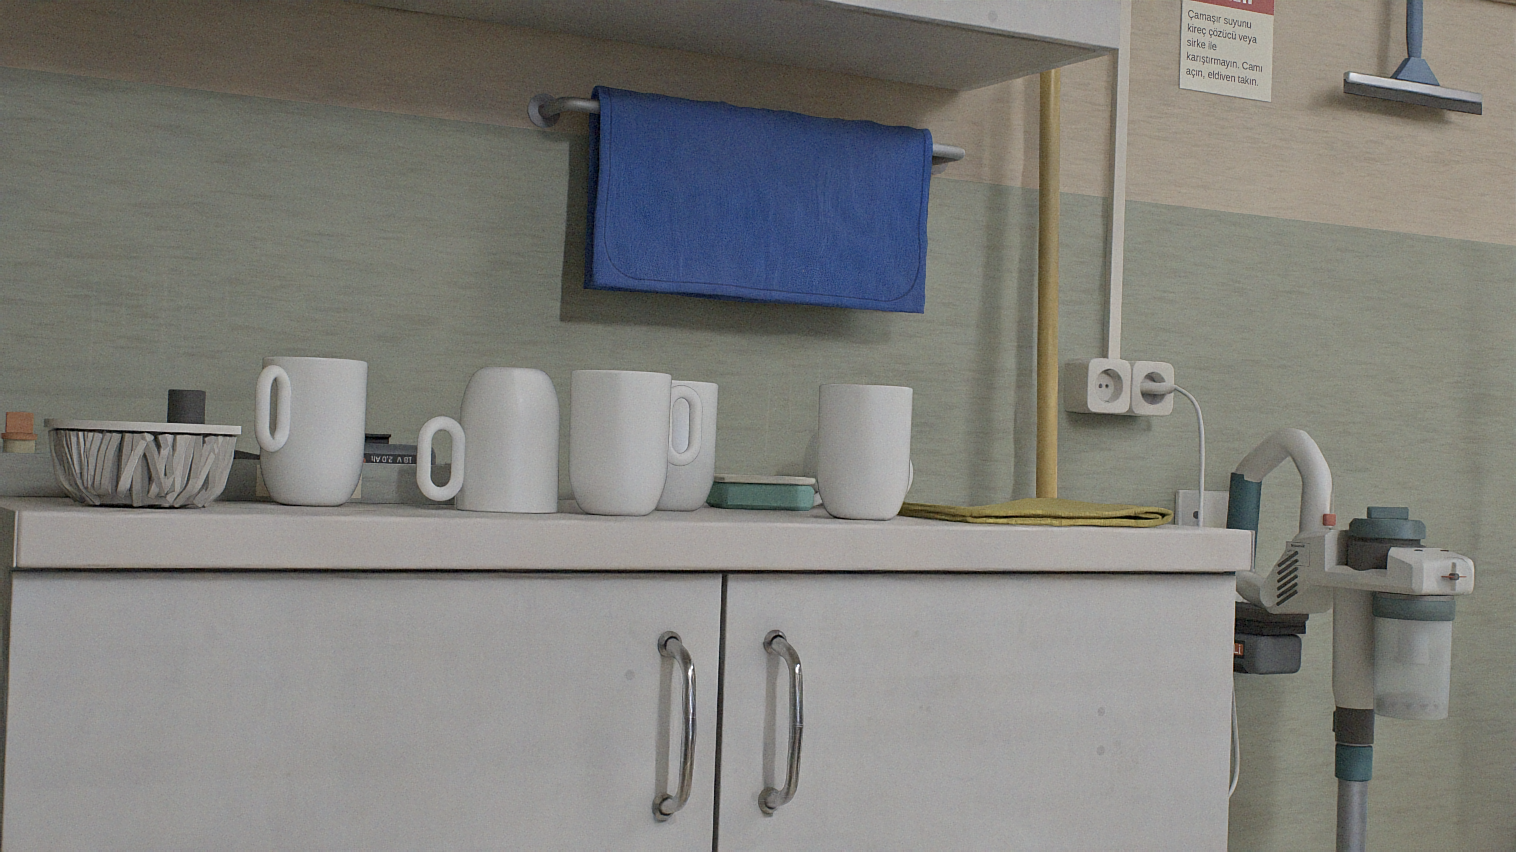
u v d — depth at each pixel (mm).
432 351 1945
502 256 1980
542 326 2001
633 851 1522
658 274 1981
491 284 1975
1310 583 2220
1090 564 1709
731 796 1563
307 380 1533
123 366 1803
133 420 1808
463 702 1455
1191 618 1790
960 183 2247
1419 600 2094
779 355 2135
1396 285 2580
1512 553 2689
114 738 1335
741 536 1544
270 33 1866
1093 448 2341
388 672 1427
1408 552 2102
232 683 1373
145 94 1811
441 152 1949
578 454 1579
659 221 1980
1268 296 2473
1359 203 2548
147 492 1381
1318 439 2515
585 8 1890
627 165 1962
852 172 2093
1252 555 1799
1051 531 1689
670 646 1521
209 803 1366
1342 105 2532
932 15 1889
